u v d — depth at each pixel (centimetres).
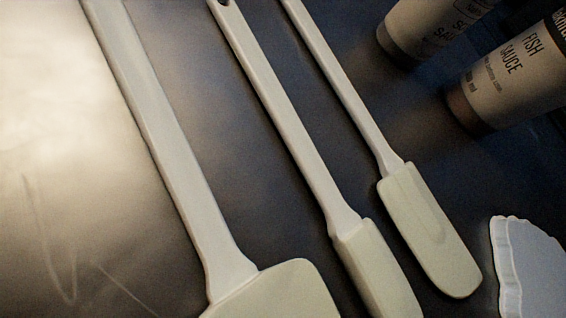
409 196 16.6
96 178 10.1
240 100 14.8
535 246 21.2
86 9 12.0
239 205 12.3
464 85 24.4
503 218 22.4
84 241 9.2
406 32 22.2
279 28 19.0
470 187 22.2
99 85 11.6
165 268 10.0
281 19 19.5
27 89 10.2
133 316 9.0
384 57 24.4
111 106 11.4
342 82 18.6
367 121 18.0
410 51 23.1
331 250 13.6
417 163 20.1
